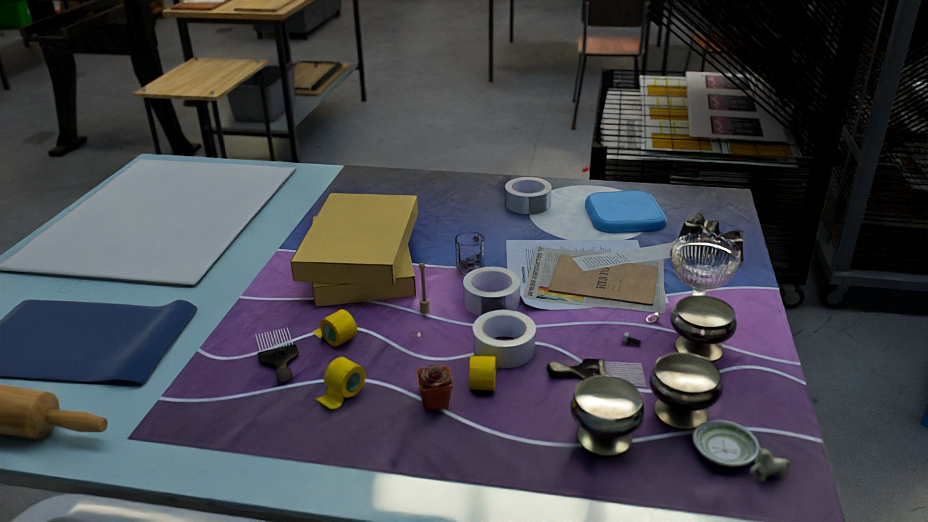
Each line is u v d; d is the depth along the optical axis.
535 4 7.739
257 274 1.681
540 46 6.416
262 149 4.615
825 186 2.810
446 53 6.296
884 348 2.839
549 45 6.436
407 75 5.810
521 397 1.314
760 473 1.136
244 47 6.585
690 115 3.191
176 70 3.766
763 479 1.139
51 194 4.135
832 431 2.476
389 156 4.483
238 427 1.265
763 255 1.702
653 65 5.895
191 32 7.064
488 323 1.434
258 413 1.294
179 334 1.495
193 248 1.768
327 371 1.310
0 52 6.613
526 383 1.345
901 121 2.702
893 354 2.808
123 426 1.275
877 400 2.597
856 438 2.447
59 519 1.116
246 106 4.220
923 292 3.150
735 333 1.457
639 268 1.655
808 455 1.185
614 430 1.143
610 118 3.246
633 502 1.113
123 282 1.664
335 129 4.874
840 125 2.685
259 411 1.298
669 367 1.290
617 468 1.170
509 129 4.811
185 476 1.177
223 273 1.687
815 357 2.802
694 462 1.177
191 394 1.339
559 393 1.321
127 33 4.162
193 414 1.295
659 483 1.143
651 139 3.033
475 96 5.363
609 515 1.096
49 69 4.403
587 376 1.343
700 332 1.337
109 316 1.539
